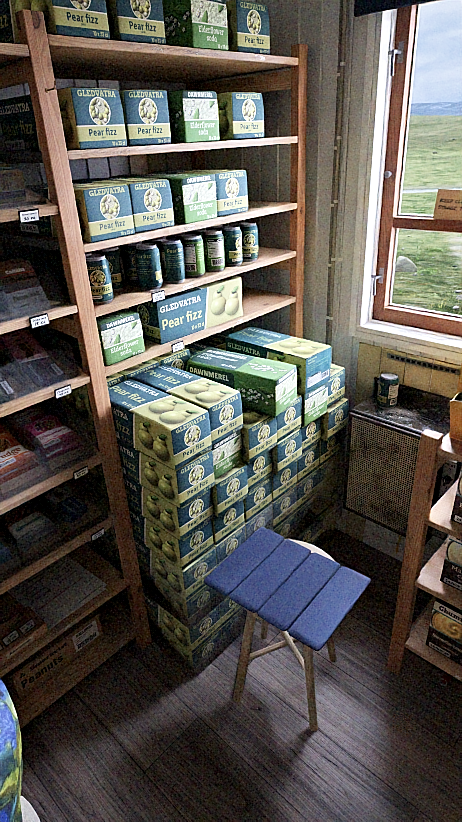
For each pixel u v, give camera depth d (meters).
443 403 1.711
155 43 1.188
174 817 1.344
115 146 1.181
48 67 1.025
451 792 1.362
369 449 1.764
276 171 1.835
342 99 1.572
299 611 1.342
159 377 1.515
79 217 1.196
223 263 1.555
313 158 1.718
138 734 1.539
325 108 1.627
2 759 0.992
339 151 1.639
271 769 1.435
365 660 1.716
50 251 1.416
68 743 1.526
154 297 1.384
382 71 1.491
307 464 1.816
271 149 1.815
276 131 1.776
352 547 2.185
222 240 1.525
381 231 1.723
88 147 1.133
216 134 1.385
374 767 1.426
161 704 1.618
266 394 1.494
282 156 1.796
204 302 1.551
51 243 1.274
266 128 1.798
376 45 1.457
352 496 1.896
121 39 1.129
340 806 1.347
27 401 1.205
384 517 1.825
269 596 1.392
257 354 1.711
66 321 1.316
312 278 1.898
